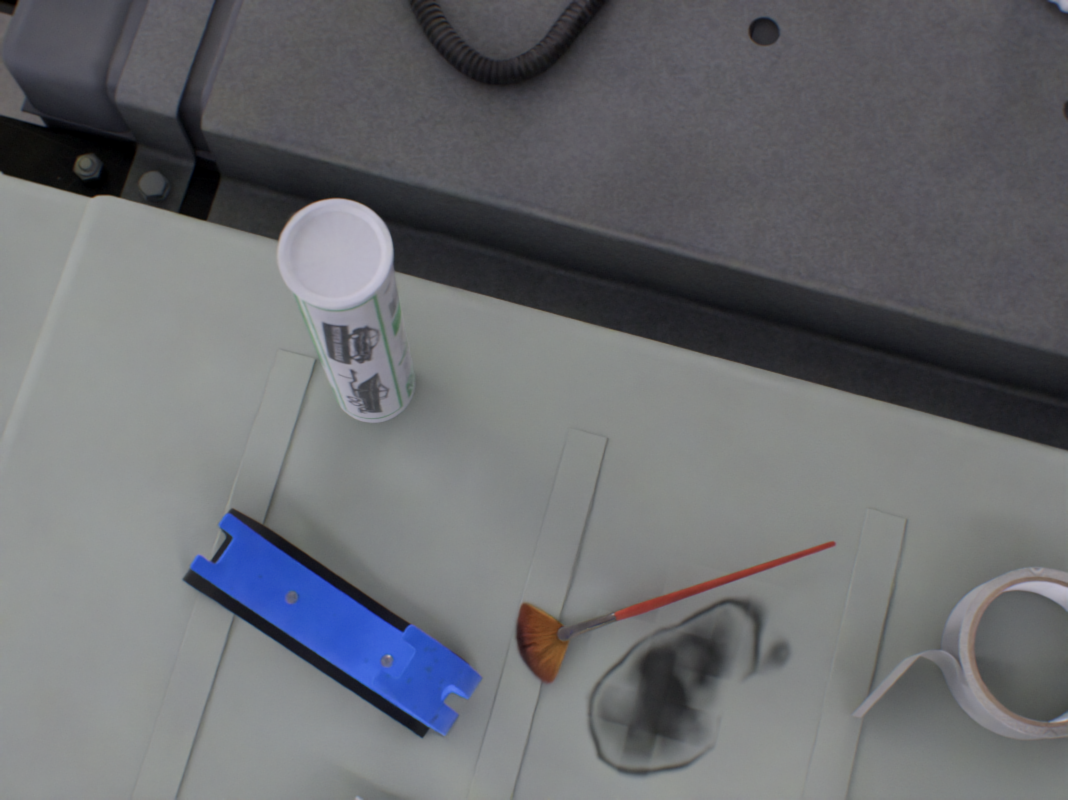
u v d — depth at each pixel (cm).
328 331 73.7
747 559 90.6
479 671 89.0
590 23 98.0
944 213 95.0
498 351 93.5
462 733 88.1
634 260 97.8
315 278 69.8
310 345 93.6
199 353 93.4
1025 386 100.1
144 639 89.3
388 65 97.2
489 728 88.1
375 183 97.3
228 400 92.7
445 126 96.2
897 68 97.3
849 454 92.1
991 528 91.1
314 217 70.5
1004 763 87.8
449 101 96.6
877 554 90.6
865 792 87.4
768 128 96.3
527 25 97.9
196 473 91.7
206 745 87.9
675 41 97.7
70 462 91.8
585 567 90.4
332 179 98.7
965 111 96.6
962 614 86.7
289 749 87.9
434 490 91.5
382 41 97.6
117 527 90.9
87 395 92.8
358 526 90.9
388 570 90.3
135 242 95.1
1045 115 96.6
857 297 94.0
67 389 92.9
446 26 96.2
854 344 101.0
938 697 88.7
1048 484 91.7
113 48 98.6
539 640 89.1
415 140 96.0
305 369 93.1
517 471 91.8
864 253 94.4
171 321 93.9
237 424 92.4
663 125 96.3
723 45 97.6
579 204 95.0
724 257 94.4
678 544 90.8
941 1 98.4
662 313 101.8
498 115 96.4
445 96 96.7
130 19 99.1
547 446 92.1
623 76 97.1
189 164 104.0
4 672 88.8
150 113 98.1
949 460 92.0
